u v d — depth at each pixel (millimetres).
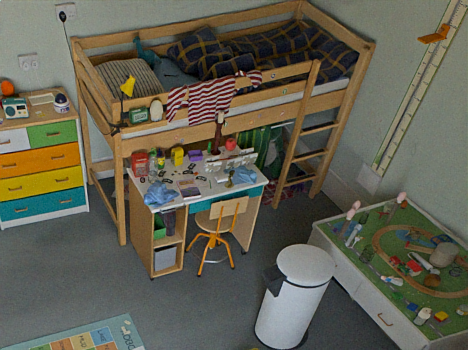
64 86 3848
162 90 3360
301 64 3377
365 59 3481
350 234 3381
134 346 3323
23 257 3880
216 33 3994
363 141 3879
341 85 3677
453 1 3007
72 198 4087
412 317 2914
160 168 3390
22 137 3552
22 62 3588
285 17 4124
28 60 3593
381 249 3266
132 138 3302
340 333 3413
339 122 3820
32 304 3566
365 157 3899
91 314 3511
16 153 3625
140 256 3771
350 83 3631
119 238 3928
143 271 3797
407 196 3628
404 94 3451
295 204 4324
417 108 3372
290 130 4681
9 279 3724
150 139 3347
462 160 3187
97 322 3457
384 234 3376
